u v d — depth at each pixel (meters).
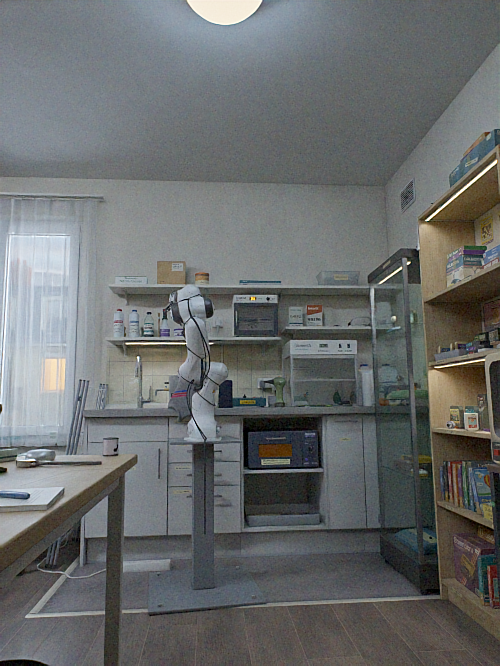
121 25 2.186
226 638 1.876
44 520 0.631
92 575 2.589
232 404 3.021
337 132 3.071
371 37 2.277
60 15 2.126
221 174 3.610
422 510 2.936
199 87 2.619
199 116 2.882
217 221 3.686
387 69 2.496
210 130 3.030
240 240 3.680
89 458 1.339
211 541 2.375
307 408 2.925
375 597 2.253
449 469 2.227
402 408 2.971
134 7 2.088
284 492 3.414
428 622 1.990
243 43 2.304
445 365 2.235
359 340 3.647
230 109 2.817
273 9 2.108
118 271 3.573
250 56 2.391
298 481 3.432
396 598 2.231
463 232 2.472
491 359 1.574
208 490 2.405
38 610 2.153
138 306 3.549
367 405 3.202
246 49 2.343
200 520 2.378
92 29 2.207
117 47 2.319
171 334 3.540
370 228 3.777
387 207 3.777
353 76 2.547
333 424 2.964
